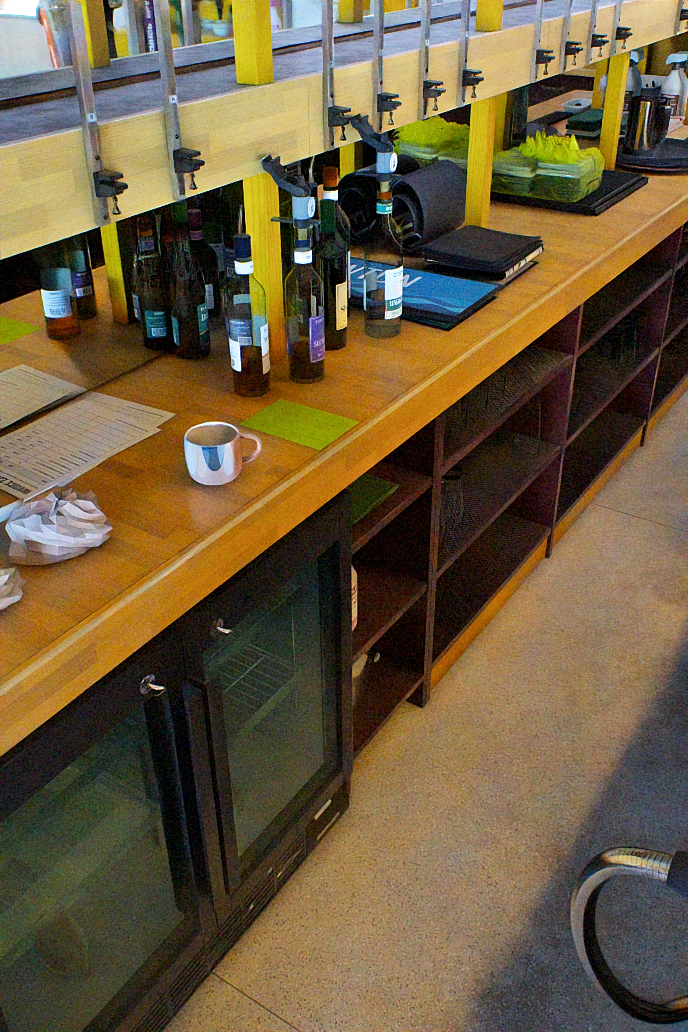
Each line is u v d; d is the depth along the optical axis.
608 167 3.275
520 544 2.900
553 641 2.701
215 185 1.646
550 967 1.879
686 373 3.929
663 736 2.393
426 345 2.048
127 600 1.314
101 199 1.430
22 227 1.344
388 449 1.832
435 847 2.119
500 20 2.339
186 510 1.503
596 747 2.364
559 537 3.114
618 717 2.450
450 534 2.431
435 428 2.053
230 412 1.789
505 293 2.312
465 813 2.197
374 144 1.892
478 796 2.239
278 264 1.883
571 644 2.690
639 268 3.285
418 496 2.086
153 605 1.366
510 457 2.771
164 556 1.399
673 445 3.656
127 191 1.485
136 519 1.483
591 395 3.103
